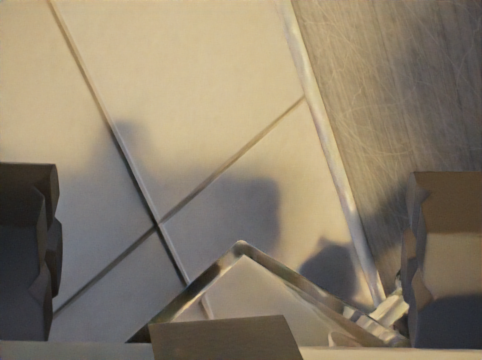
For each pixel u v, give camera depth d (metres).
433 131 0.489
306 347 0.111
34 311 0.148
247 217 0.548
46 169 0.152
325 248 0.594
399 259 0.588
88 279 0.498
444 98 0.467
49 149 0.461
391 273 0.605
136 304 0.522
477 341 0.150
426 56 0.457
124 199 0.495
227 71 0.507
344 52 0.499
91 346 0.110
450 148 0.487
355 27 0.481
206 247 0.538
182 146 0.505
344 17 0.482
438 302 0.147
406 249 0.159
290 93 0.537
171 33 0.479
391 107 0.500
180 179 0.512
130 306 0.520
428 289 0.146
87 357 0.108
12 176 0.151
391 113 0.504
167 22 0.476
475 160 0.480
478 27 0.422
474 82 0.446
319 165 0.568
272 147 0.542
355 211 0.586
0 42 0.429
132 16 0.463
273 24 0.514
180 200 0.516
